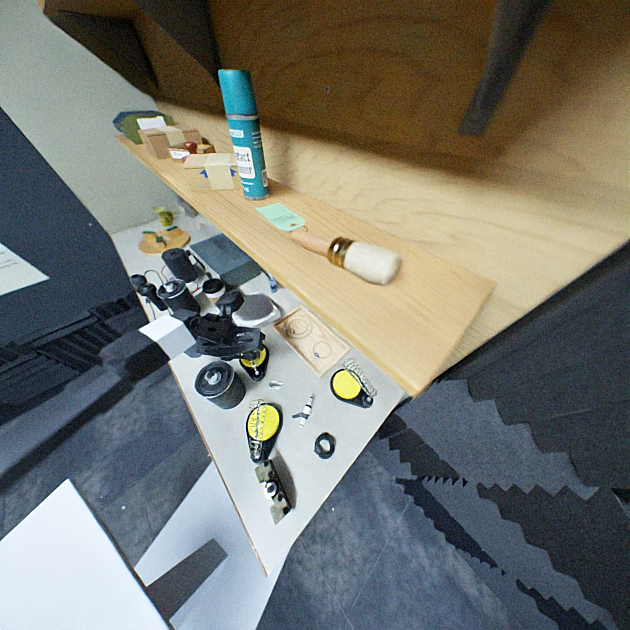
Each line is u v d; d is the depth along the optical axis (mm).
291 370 541
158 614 292
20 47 605
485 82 169
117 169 879
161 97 767
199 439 1119
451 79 202
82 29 652
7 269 832
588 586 388
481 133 201
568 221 192
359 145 303
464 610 774
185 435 1130
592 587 383
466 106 203
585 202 180
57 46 641
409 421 562
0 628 281
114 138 824
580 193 179
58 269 934
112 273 1082
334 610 768
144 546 861
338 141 325
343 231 335
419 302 230
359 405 479
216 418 461
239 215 365
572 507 313
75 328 1087
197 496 958
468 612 771
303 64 303
